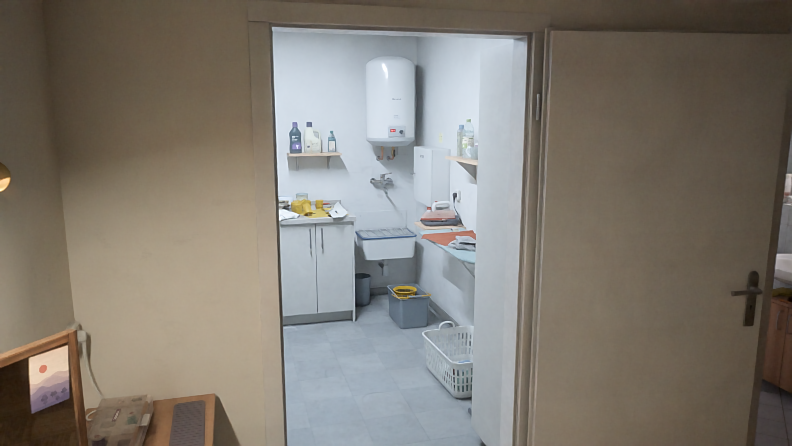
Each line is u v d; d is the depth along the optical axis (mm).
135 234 1863
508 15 2047
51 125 1720
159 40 1785
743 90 2155
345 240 4794
